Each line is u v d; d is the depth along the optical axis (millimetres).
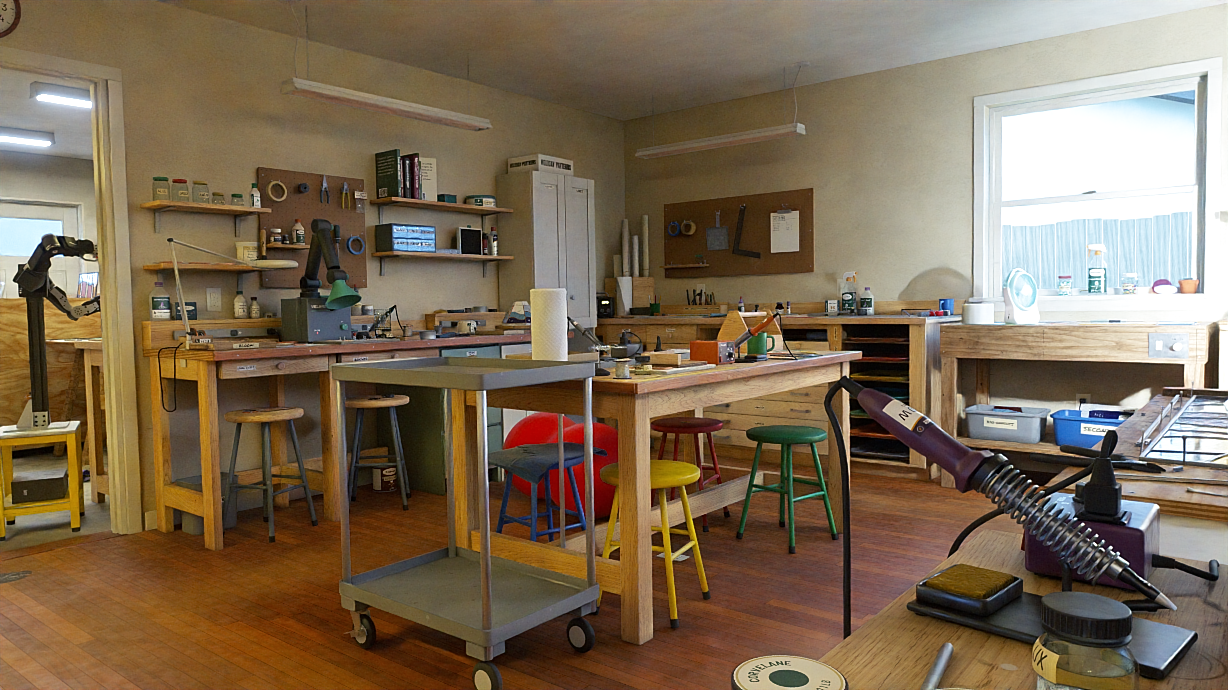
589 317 5714
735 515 3901
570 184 5540
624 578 2460
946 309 4891
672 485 2582
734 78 5351
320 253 4105
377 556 3363
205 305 4027
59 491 3839
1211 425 1504
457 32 4351
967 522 3706
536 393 2667
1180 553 850
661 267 6209
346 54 4606
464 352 4491
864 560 3195
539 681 2220
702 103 6010
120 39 3716
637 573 2429
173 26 3891
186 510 3627
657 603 2779
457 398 2898
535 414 4280
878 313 5284
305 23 4171
